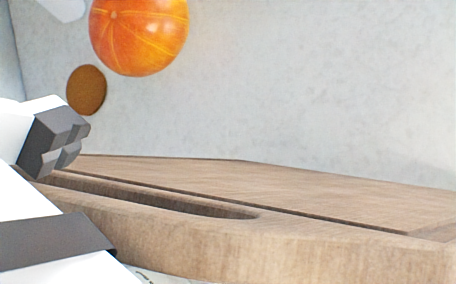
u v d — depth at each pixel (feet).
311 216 0.646
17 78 2.122
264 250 0.490
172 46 1.646
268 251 0.491
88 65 1.958
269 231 0.497
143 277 1.622
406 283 0.519
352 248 0.512
